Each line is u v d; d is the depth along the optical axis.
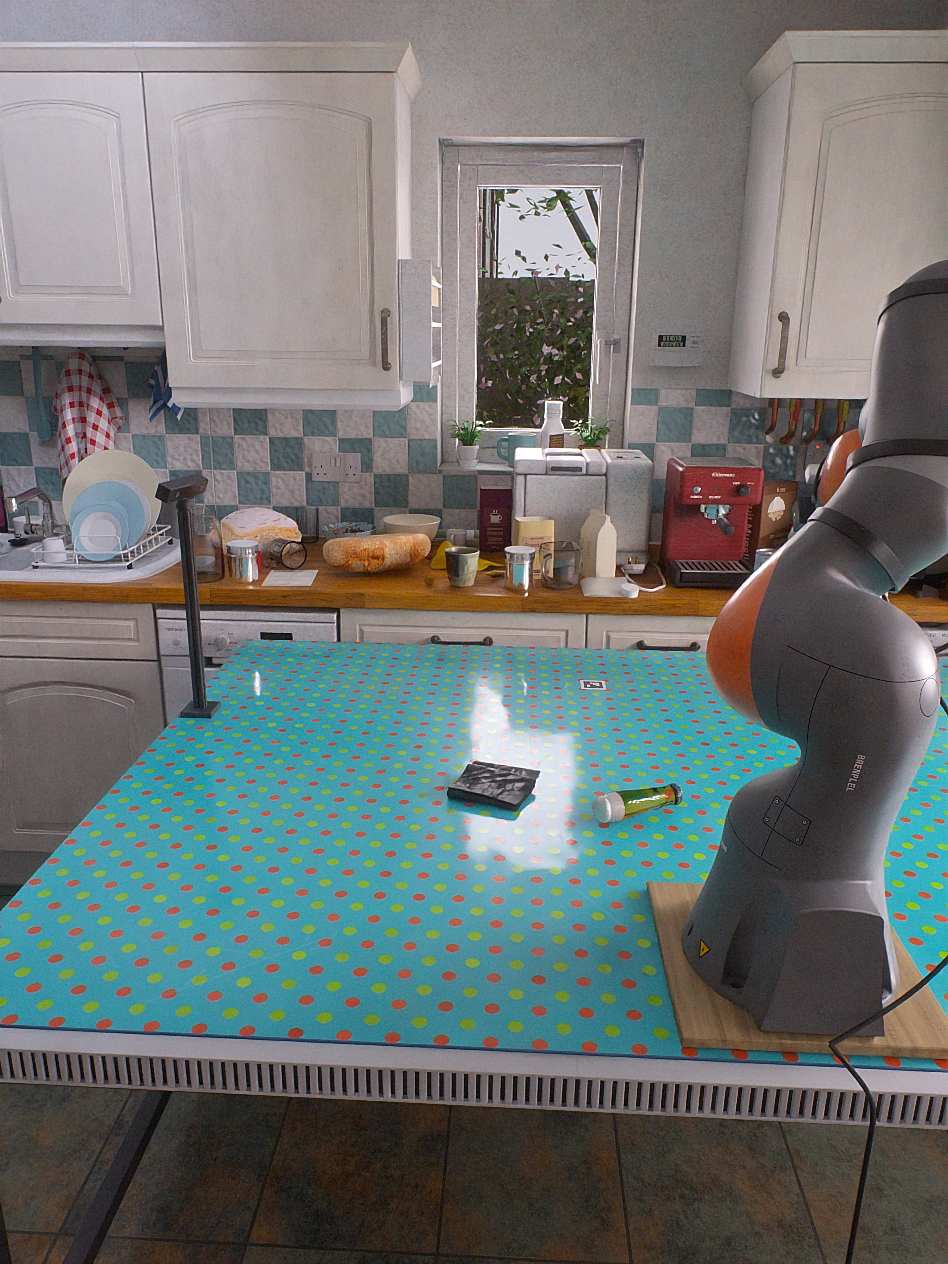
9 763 2.471
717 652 1.020
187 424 2.764
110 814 1.434
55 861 1.307
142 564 2.452
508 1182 1.753
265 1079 0.968
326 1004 1.037
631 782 1.555
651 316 2.618
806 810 0.963
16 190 2.300
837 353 2.246
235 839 1.368
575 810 1.462
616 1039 0.991
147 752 1.643
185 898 1.226
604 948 1.137
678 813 1.457
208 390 2.447
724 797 1.509
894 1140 1.855
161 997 1.045
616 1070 0.953
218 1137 1.843
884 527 0.968
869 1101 0.906
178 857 1.320
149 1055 0.966
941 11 2.366
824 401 2.570
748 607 1.001
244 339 2.380
